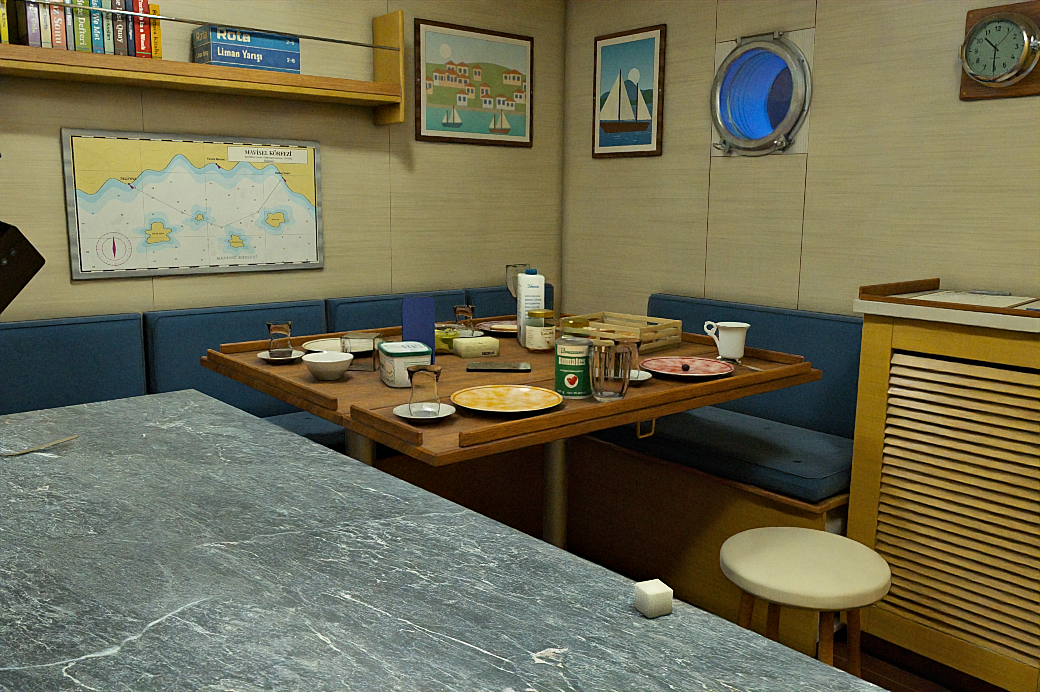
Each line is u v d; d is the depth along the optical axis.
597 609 0.904
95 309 2.360
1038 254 2.109
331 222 2.780
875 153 2.403
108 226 2.340
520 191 3.263
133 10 2.189
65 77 2.170
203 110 2.474
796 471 2.131
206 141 2.478
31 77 2.173
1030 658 1.823
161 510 1.175
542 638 0.843
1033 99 2.082
